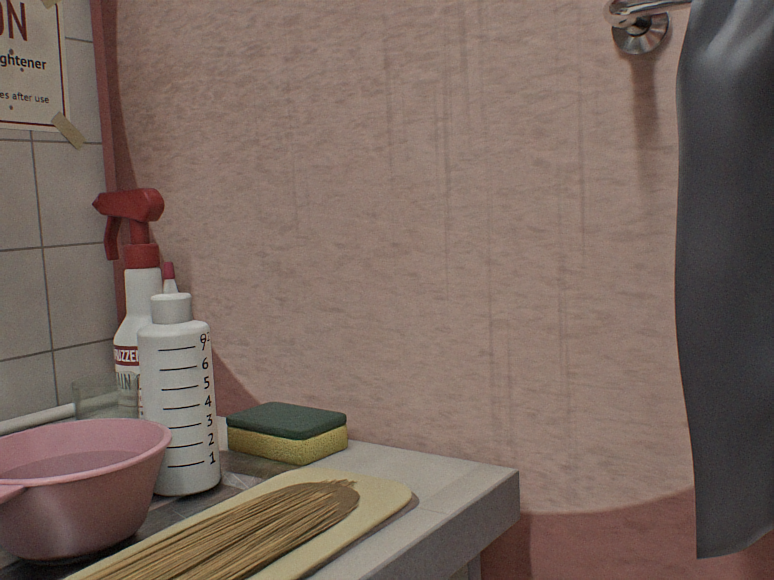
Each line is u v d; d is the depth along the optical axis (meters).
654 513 0.558
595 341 0.568
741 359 0.415
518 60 0.576
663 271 0.533
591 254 0.561
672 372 0.538
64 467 0.551
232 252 0.778
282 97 0.714
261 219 0.749
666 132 0.521
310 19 0.684
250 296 0.770
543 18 0.561
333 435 0.650
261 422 0.651
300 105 0.703
